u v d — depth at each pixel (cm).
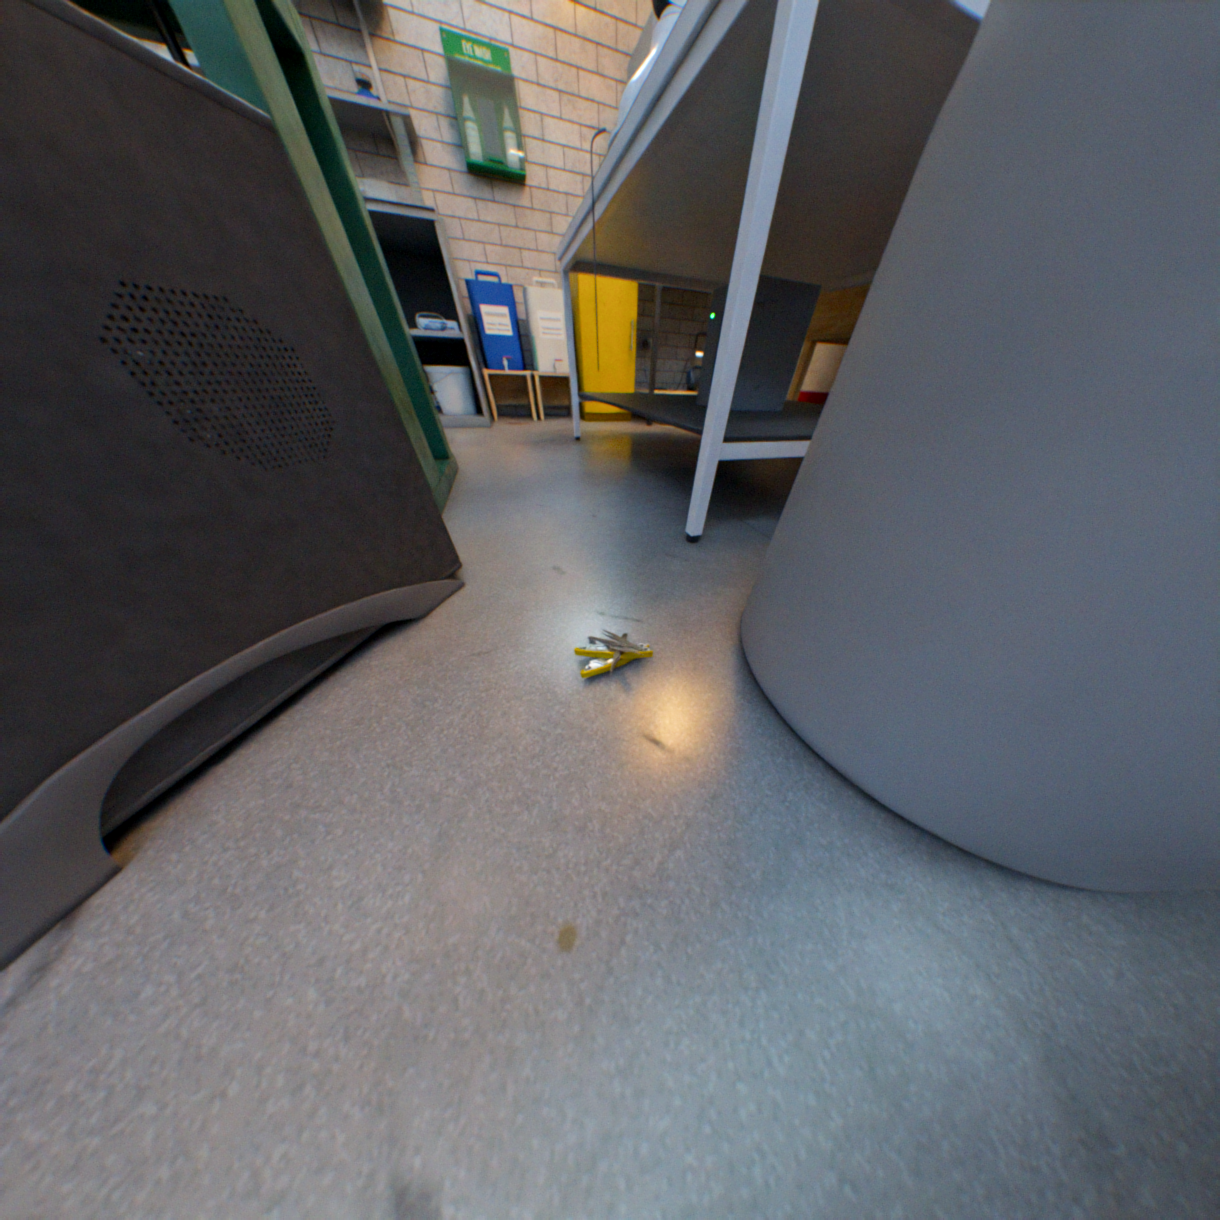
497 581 54.6
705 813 26.8
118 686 22.1
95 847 21.6
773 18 36.4
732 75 43.8
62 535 19.1
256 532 27.8
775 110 31.9
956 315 14.8
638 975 19.5
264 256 25.1
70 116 17.0
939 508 16.6
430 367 172.7
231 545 26.4
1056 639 14.4
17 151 15.9
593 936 20.8
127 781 23.3
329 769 28.7
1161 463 10.8
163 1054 16.7
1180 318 9.7
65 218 17.4
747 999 18.8
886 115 48.8
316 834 24.7
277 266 25.9
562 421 227.3
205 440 23.9
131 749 22.8
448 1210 13.8
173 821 25.1
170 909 21.1
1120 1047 17.7
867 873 23.8
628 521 78.6
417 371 84.3
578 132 168.1
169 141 20.0
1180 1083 16.8
